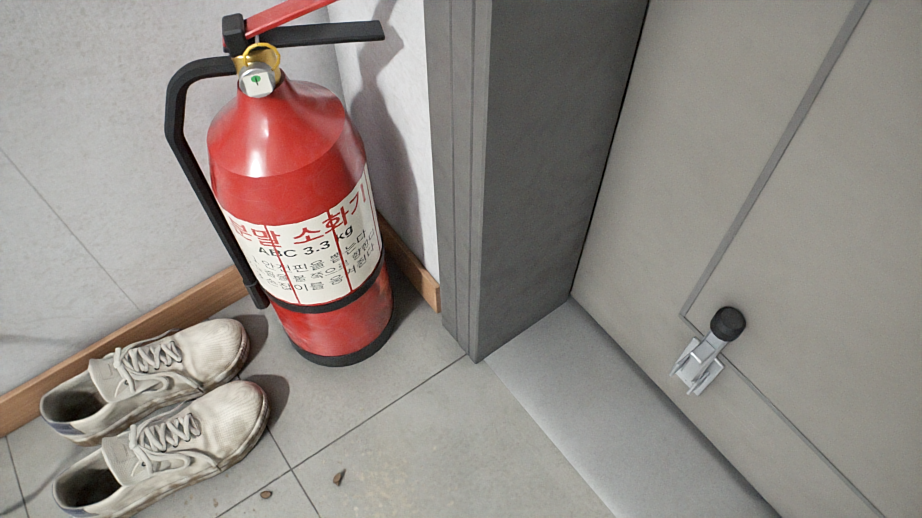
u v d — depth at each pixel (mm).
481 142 431
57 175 512
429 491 663
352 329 683
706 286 554
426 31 412
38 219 528
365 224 580
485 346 728
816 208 405
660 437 700
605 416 715
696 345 609
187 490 651
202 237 688
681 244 555
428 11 395
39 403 617
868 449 472
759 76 390
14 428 676
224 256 734
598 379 742
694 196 507
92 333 672
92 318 656
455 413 717
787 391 527
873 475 480
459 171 490
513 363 753
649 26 449
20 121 457
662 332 658
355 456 683
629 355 748
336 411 714
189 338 703
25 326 599
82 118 492
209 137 489
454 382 739
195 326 724
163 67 512
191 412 649
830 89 350
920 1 281
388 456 684
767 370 538
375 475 671
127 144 540
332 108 503
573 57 423
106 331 685
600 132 530
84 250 587
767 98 394
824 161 380
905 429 428
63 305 615
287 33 435
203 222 673
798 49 355
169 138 469
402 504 653
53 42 434
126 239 615
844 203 383
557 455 690
